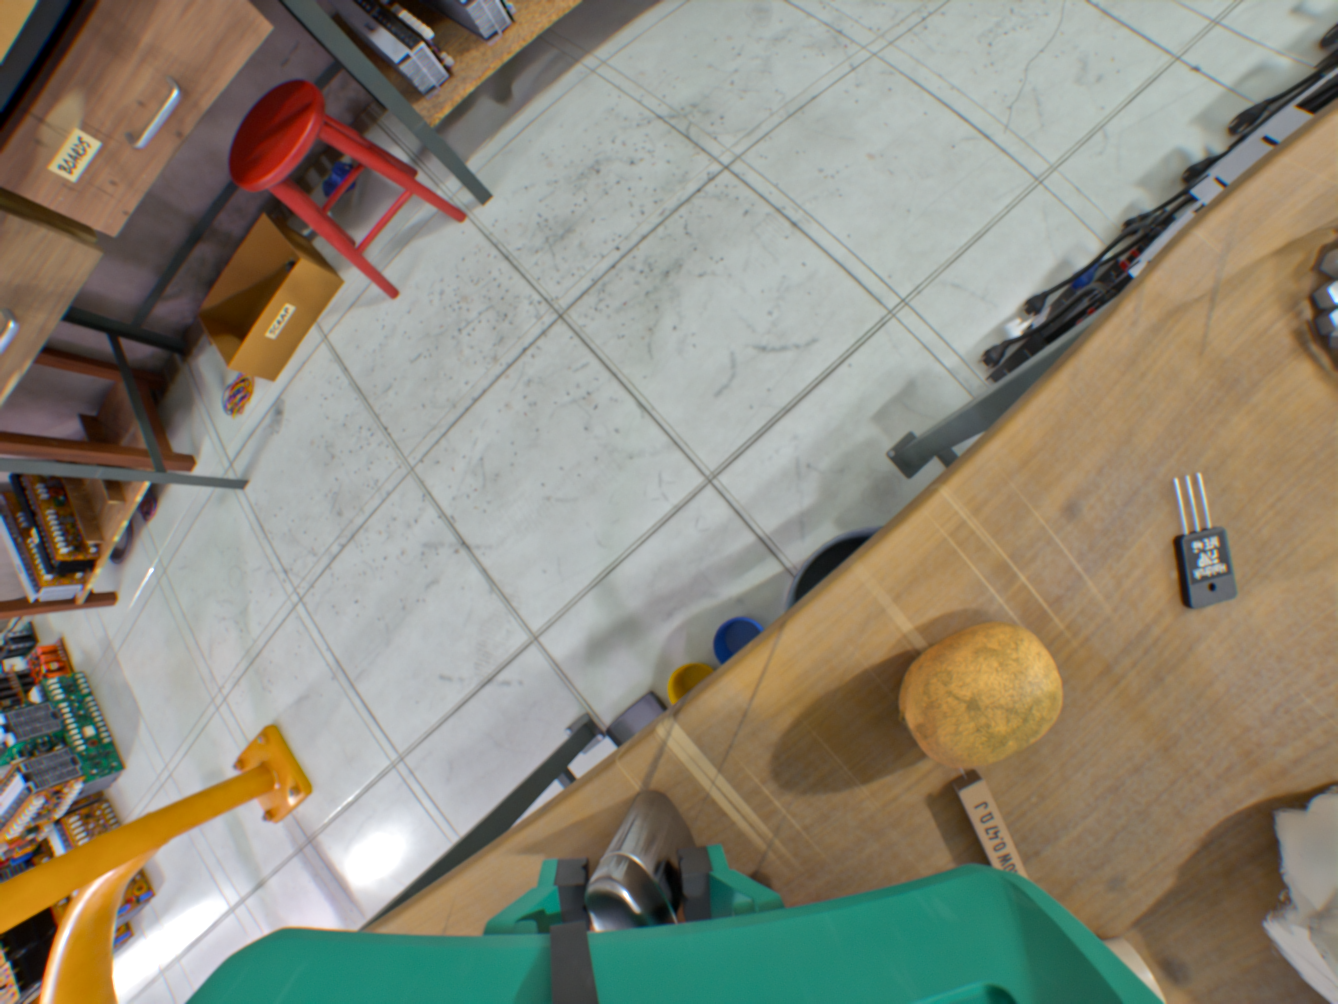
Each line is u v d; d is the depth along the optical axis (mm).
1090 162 883
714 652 955
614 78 1119
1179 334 154
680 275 1064
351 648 1201
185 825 938
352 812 1192
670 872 153
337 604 1214
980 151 937
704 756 186
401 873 1157
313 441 1251
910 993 80
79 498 1286
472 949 100
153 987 1372
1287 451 144
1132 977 70
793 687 181
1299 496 142
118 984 1407
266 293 1321
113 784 1444
